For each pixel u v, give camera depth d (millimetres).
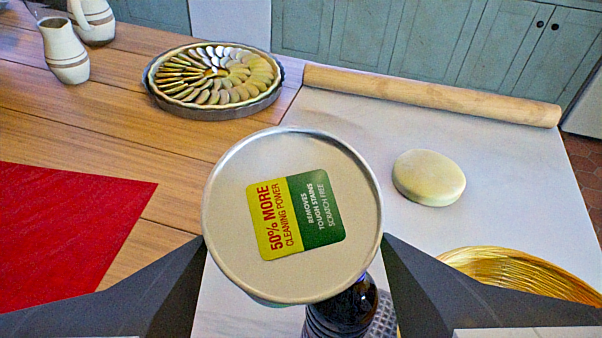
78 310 86
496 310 86
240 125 673
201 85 729
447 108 738
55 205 511
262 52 827
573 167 2087
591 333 77
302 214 135
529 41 2060
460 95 722
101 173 562
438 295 93
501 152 670
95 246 468
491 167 637
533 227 545
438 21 2137
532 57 2108
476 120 739
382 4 2165
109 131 635
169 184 556
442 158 596
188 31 2648
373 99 769
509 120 727
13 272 435
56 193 526
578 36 1985
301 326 414
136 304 89
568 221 558
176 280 101
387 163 625
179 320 103
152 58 828
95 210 510
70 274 439
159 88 706
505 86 2255
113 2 2674
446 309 86
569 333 77
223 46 848
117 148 605
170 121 667
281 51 2538
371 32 2287
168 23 2663
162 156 599
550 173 637
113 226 492
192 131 651
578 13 1912
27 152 584
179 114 674
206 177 572
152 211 516
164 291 95
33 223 487
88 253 461
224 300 430
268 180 139
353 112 729
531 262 418
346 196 140
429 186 551
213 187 136
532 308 87
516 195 591
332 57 2459
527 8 1963
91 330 80
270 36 2502
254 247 130
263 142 144
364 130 689
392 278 124
